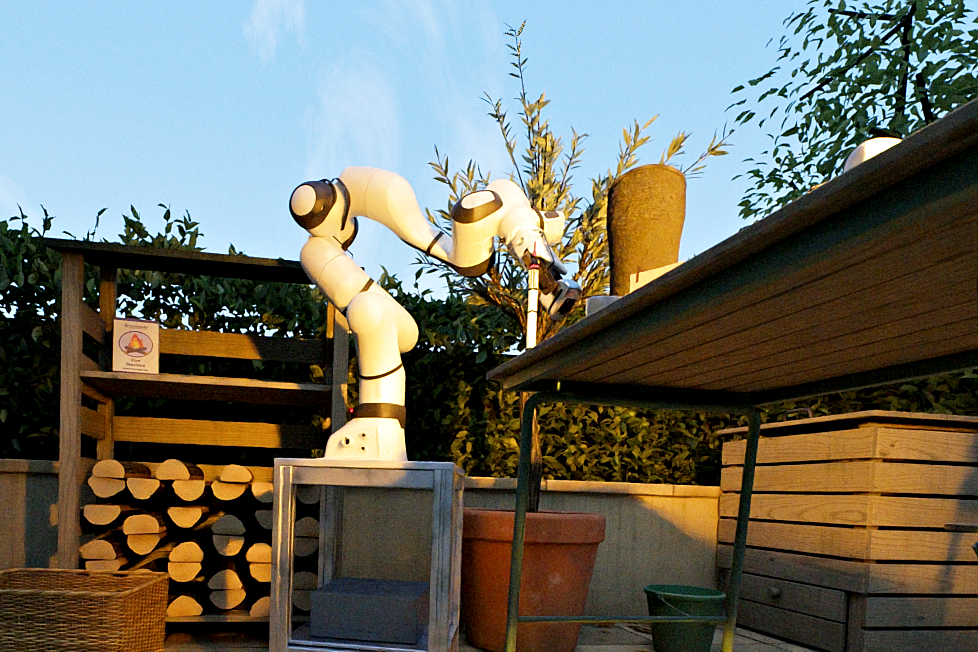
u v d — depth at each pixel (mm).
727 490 2516
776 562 2256
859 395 3175
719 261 578
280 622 1354
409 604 1366
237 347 2209
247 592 2290
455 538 1636
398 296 2954
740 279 573
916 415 1910
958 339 814
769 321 768
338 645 1352
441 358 2800
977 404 2674
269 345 2227
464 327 3178
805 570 2130
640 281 731
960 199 399
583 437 3079
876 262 568
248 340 2214
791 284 632
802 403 3093
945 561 1984
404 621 1369
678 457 3084
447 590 1285
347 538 2343
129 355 1918
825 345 867
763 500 2325
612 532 2519
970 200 448
